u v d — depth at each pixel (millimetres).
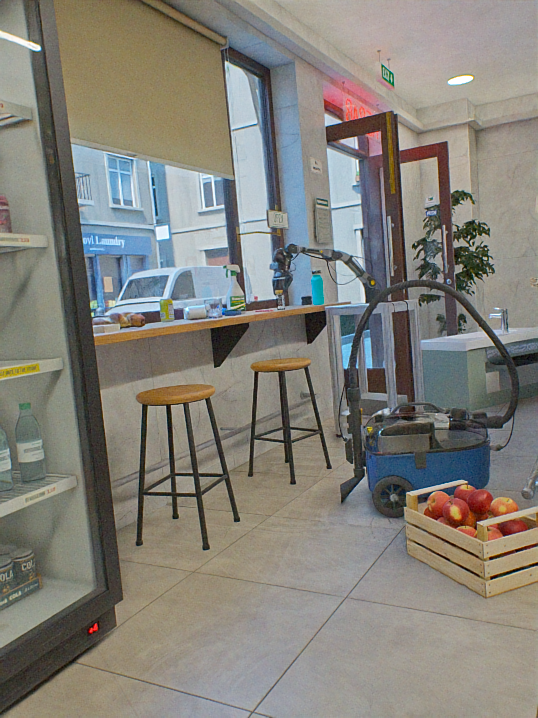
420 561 2113
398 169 4555
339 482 3052
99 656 1714
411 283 2601
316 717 1394
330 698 1453
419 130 6735
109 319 2620
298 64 4326
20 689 1516
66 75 2718
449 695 1430
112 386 2670
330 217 4634
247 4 3575
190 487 3114
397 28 4654
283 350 4027
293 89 4309
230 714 1429
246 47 3969
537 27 4900
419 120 6834
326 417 4561
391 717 1374
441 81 5974
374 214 6026
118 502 2683
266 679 1544
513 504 1961
